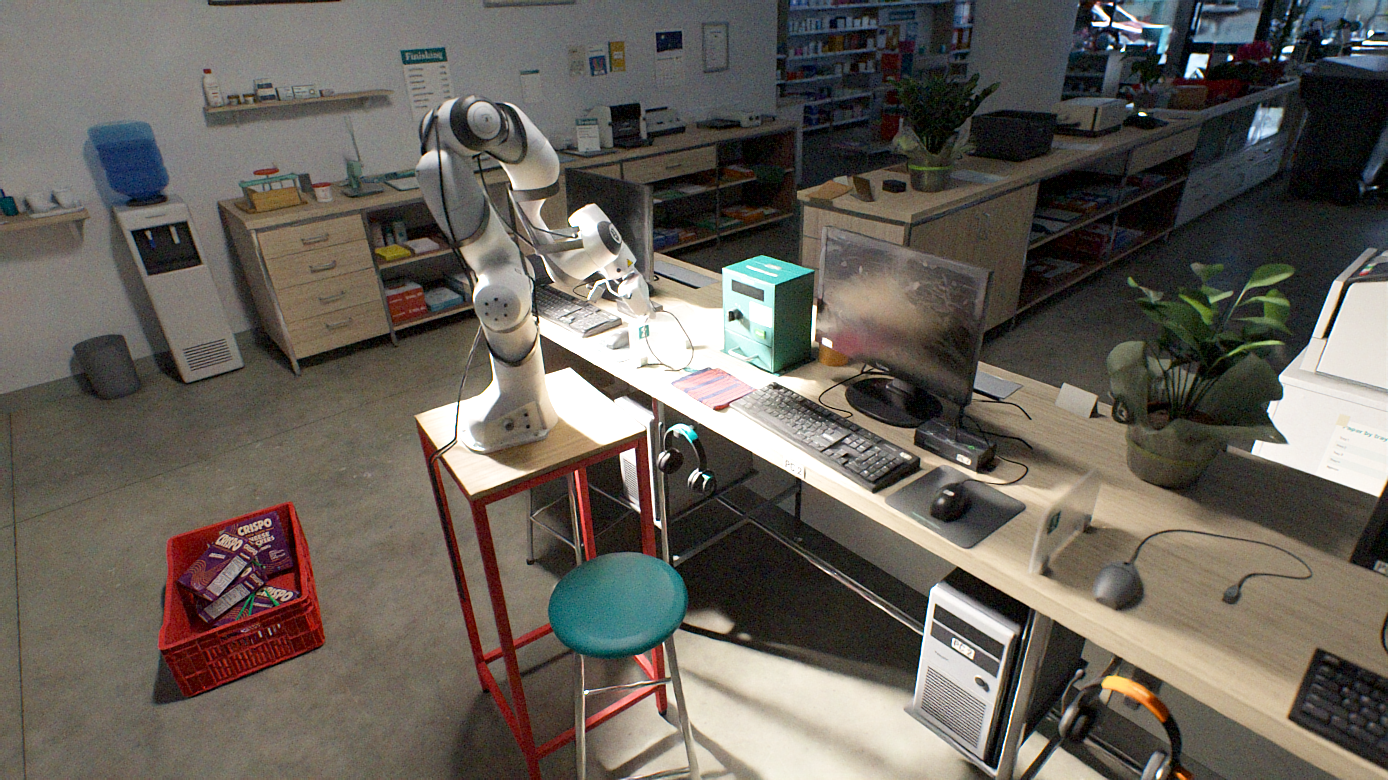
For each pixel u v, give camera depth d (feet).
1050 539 4.283
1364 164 20.564
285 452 11.283
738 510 8.229
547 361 8.574
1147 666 3.580
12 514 10.099
